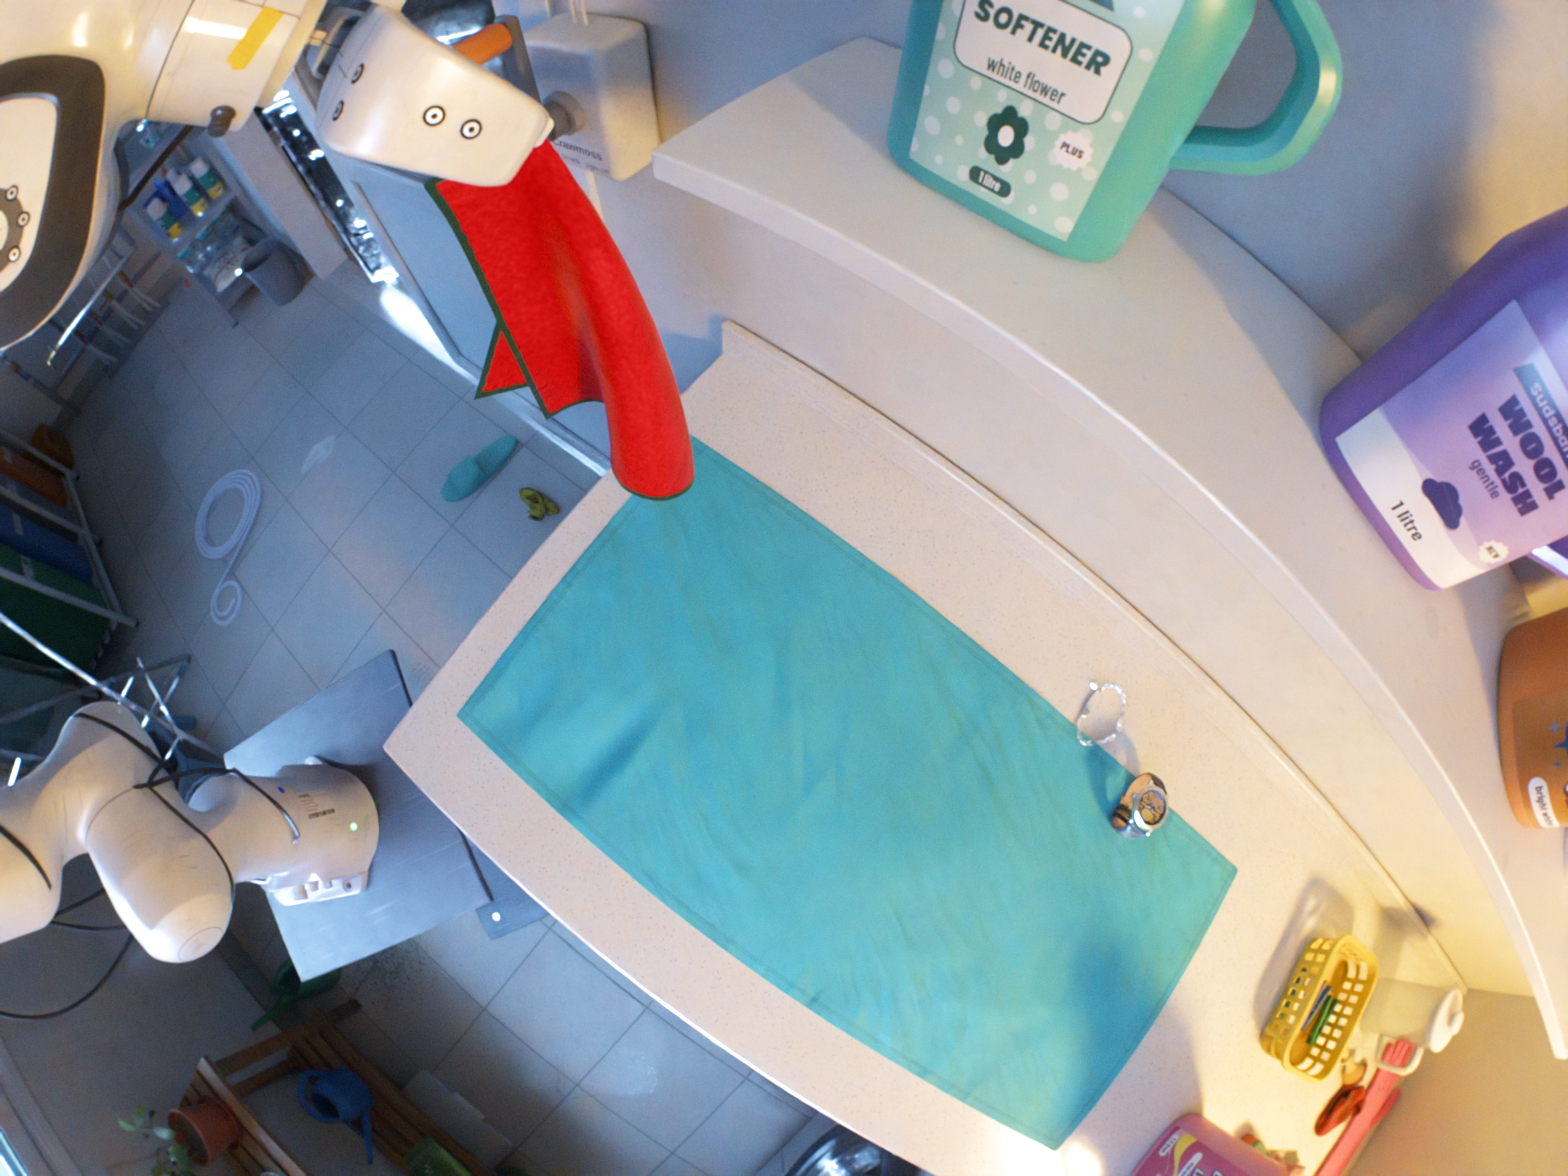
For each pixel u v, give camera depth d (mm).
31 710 693
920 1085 526
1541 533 108
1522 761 151
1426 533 167
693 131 239
